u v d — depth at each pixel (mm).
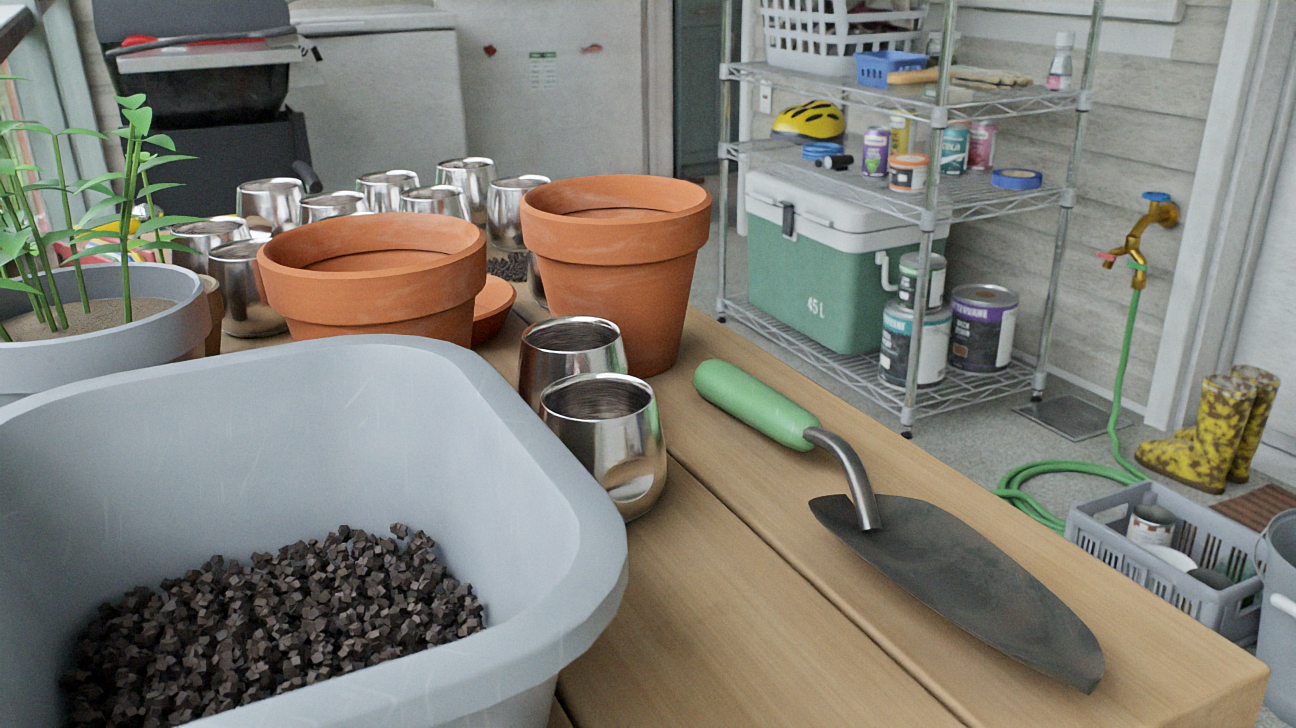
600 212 673
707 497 499
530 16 4224
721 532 469
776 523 476
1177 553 1752
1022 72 2573
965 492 499
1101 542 1744
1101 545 1749
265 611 374
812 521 477
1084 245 2515
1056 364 2656
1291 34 2038
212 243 743
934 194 2122
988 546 440
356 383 428
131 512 401
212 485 414
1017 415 2465
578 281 594
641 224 567
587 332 573
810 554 452
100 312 497
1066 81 2202
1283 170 2152
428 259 587
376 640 360
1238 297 2262
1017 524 472
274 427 420
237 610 378
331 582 423
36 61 2295
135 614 392
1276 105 2097
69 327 476
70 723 334
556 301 616
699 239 600
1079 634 377
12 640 321
